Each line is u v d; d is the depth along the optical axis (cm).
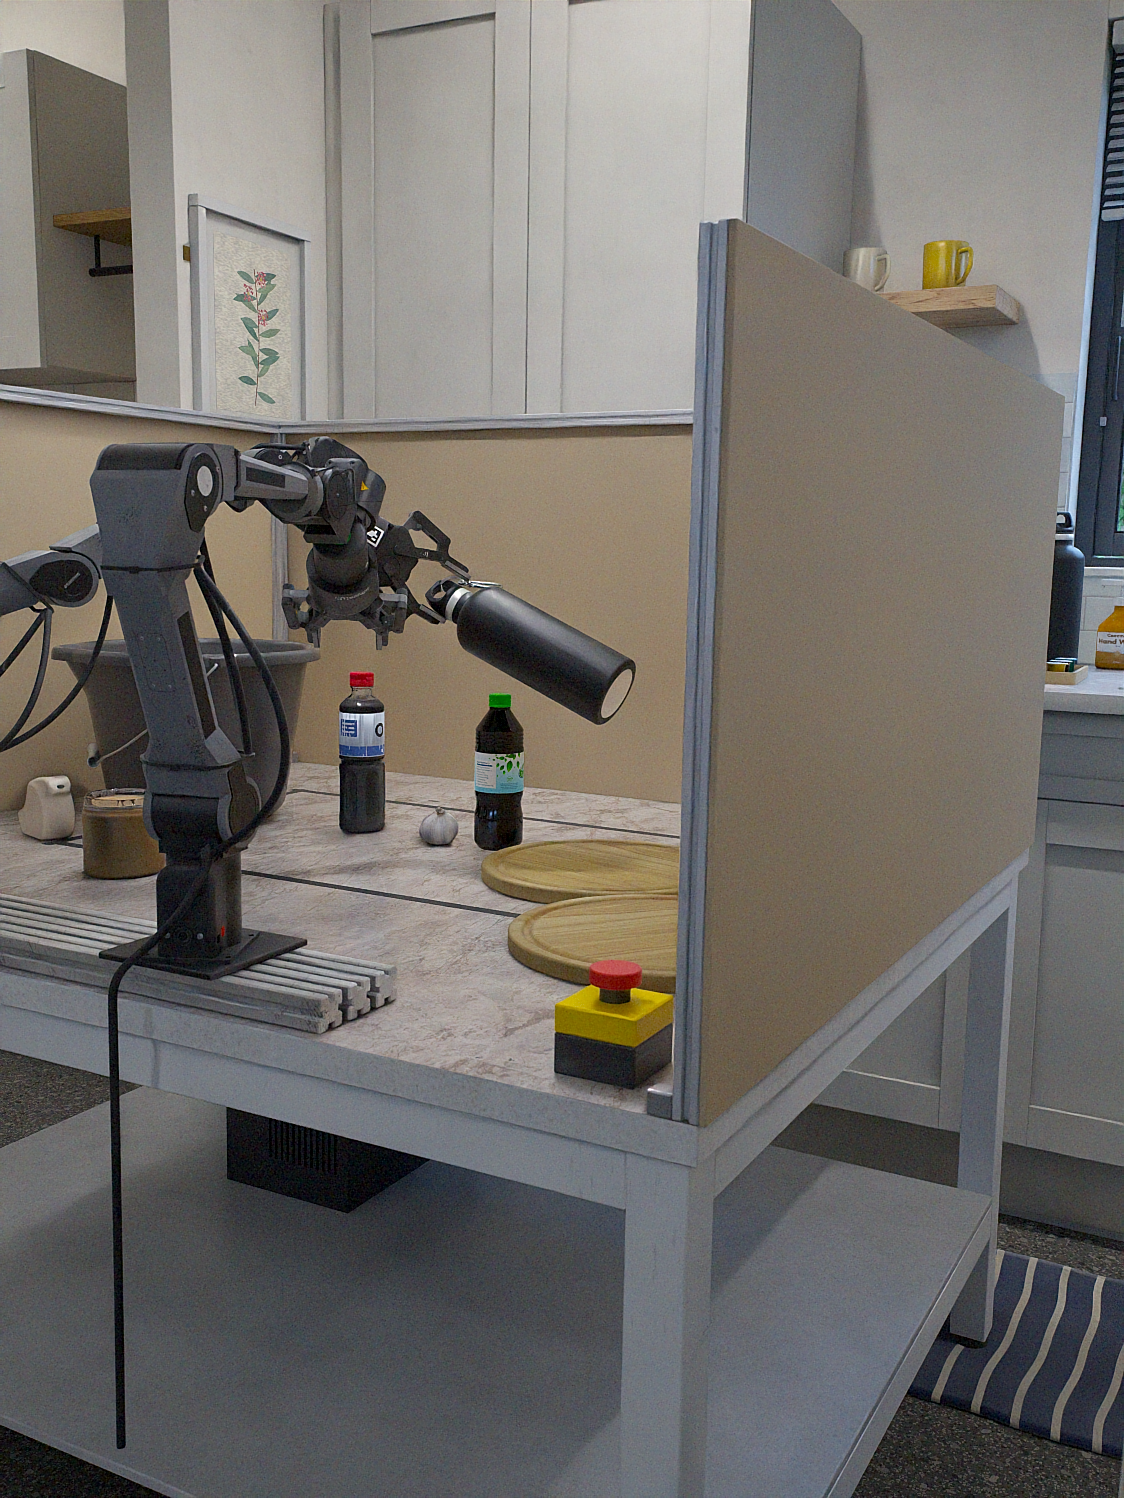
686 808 96.5
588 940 138.2
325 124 277.8
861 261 274.5
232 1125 200.0
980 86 277.1
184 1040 121.4
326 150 278.4
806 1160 211.2
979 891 172.7
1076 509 286.4
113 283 338.3
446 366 270.8
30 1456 179.2
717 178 241.3
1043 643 191.7
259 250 262.8
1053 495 188.6
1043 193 274.1
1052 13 269.9
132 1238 184.6
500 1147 108.3
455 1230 187.8
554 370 259.5
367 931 146.9
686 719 95.7
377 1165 196.9
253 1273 176.2
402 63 267.4
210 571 132.7
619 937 139.5
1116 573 274.2
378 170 272.5
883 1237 188.3
